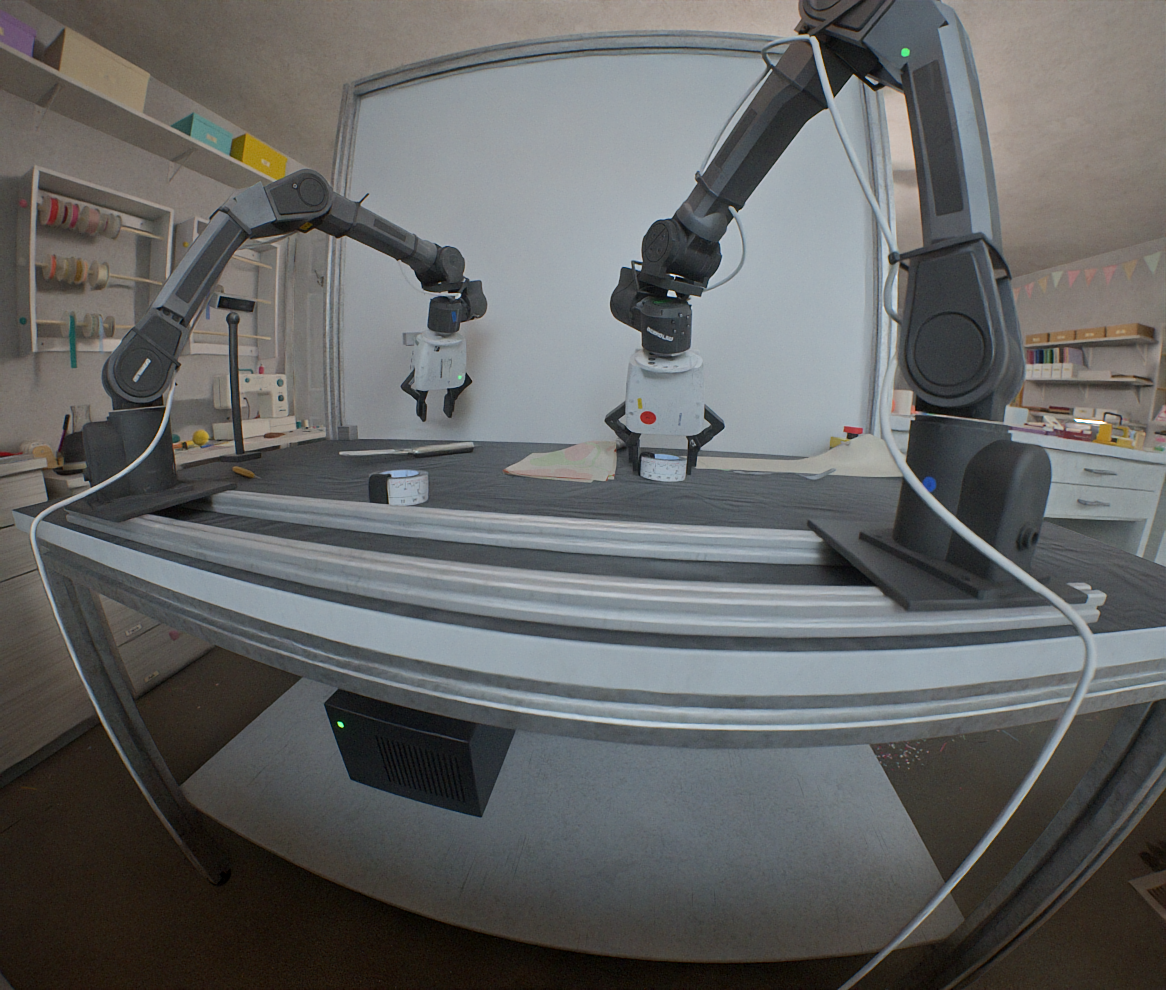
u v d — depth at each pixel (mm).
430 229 855
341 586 215
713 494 476
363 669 232
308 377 2202
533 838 538
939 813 648
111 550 245
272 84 1176
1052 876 204
